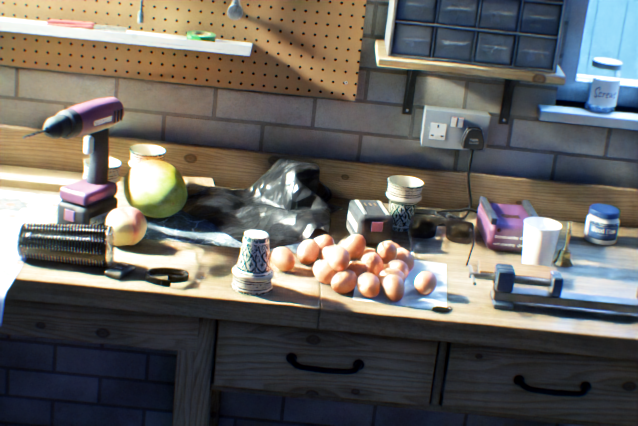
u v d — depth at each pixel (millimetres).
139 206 2899
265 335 2647
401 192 2985
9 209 2911
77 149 3169
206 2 3068
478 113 3137
